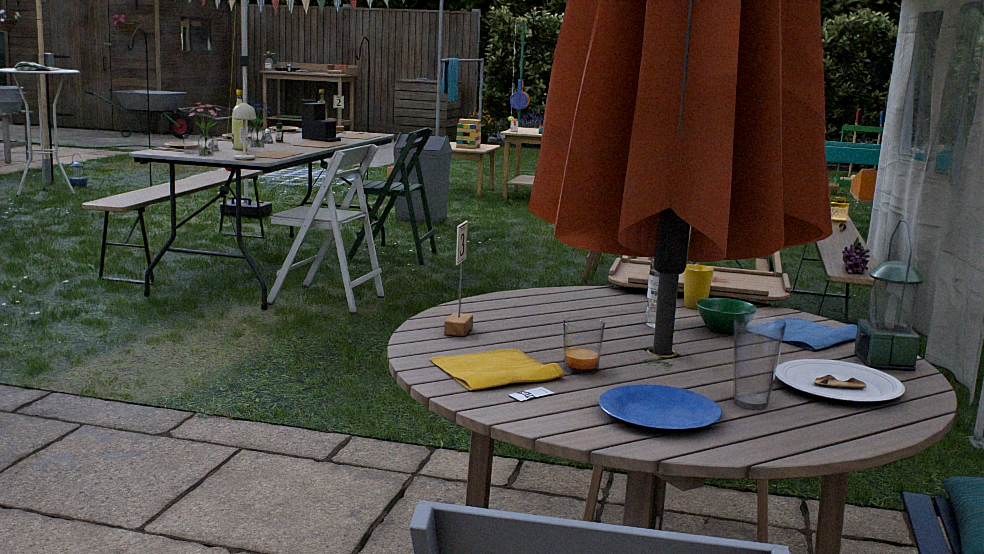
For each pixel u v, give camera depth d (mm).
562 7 19159
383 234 6446
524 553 1142
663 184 1681
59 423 3327
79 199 7679
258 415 3481
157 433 3289
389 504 2863
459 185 9419
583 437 1504
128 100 12275
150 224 6798
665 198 1689
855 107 12801
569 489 3016
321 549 2588
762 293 2338
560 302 2304
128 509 2750
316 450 3213
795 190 1749
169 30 12862
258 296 5045
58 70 7754
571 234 1724
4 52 13568
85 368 3874
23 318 4499
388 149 12328
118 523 2669
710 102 1621
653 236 1811
